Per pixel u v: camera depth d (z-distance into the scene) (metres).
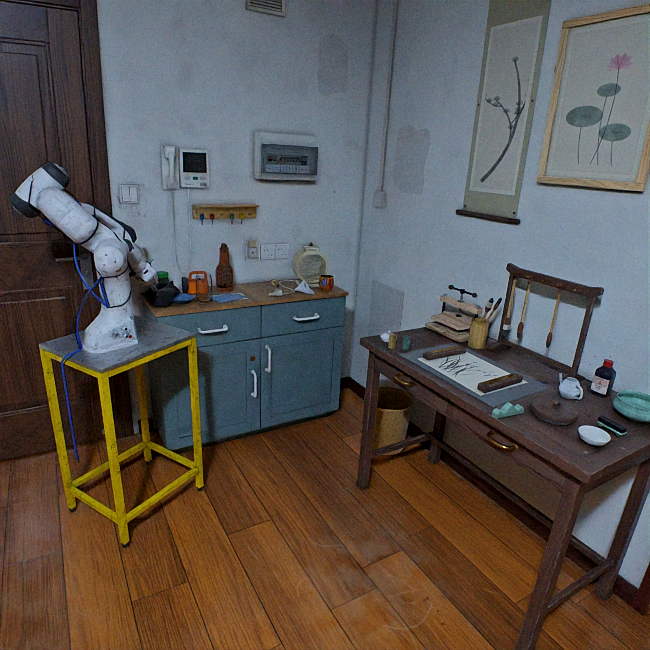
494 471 2.181
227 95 2.244
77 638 1.442
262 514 2.031
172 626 1.509
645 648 1.496
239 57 2.215
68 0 1.803
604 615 1.616
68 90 1.915
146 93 2.067
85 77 1.923
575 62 1.591
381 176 2.614
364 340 1.981
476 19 1.935
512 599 1.674
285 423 2.702
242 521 1.984
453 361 1.803
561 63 1.624
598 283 1.643
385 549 1.879
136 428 2.551
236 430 2.468
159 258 2.329
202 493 2.136
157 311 2.068
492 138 1.950
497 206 1.976
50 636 1.440
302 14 2.295
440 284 2.340
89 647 1.418
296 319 2.401
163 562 1.754
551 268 1.798
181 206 2.303
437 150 2.237
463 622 1.579
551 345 1.840
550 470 1.302
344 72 2.505
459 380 1.642
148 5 1.959
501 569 1.804
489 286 2.073
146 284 2.107
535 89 1.747
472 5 1.942
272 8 2.210
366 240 2.840
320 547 1.872
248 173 2.420
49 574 1.662
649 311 1.505
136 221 2.220
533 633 1.415
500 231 1.983
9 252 1.993
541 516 1.831
